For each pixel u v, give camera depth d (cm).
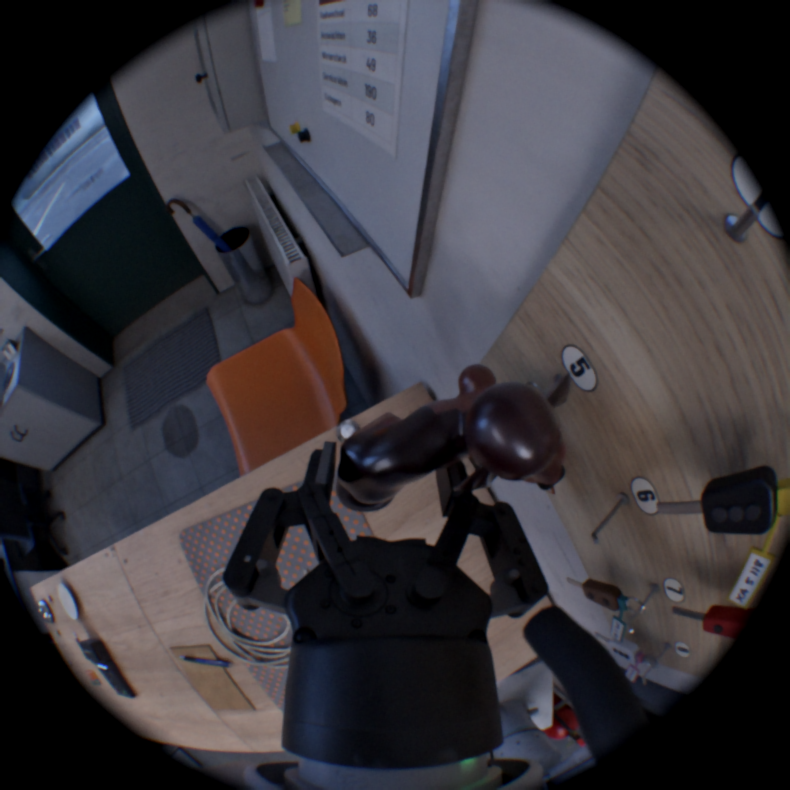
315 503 14.0
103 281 123.6
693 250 7.4
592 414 19.6
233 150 97.9
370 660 6.2
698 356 9.6
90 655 23.8
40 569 91.3
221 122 50.5
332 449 17.7
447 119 16.7
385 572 11.4
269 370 113.4
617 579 21.9
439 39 10.2
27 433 85.7
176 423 149.5
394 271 41.3
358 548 12.3
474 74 12.1
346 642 6.9
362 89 21.0
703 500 8.6
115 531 124.7
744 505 5.8
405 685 5.5
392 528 48.0
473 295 30.2
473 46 9.9
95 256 105.7
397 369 72.2
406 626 9.3
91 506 126.8
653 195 7.9
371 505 20.0
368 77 18.8
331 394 107.9
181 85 50.0
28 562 79.3
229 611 40.3
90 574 37.6
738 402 7.5
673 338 10.8
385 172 28.9
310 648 7.0
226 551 44.6
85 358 132.0
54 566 101.6
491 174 18.4
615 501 20.0
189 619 39.2
